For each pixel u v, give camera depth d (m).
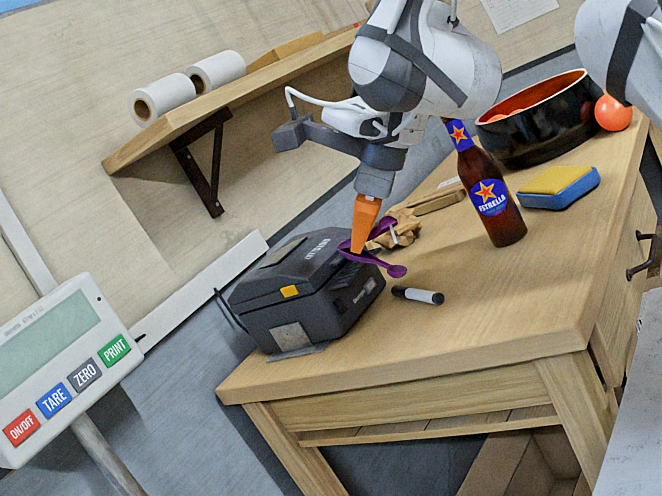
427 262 1.095
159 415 0.992
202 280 1.104
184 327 1.071
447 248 1.106
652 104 0.467
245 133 1.291
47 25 0.999
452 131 0.933
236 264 1.169
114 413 0.935
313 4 1.580
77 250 0.958
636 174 1.023
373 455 1.330
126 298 1.003
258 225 1.256
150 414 0.980
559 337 0.674
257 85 1.053
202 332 1.096
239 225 1.219
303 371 0.940
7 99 0.919
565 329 0.666
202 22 1.275
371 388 0.914
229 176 1.231
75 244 0.958
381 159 0.791
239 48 1.339
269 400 1.055
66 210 0.959
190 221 1.136
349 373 0.871
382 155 0.789
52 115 0.975
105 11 1.097
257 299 1.022
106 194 1.021
